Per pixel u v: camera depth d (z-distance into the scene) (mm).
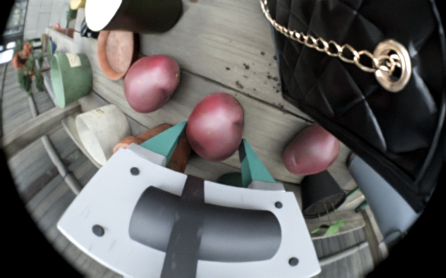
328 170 203
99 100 252
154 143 104
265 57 169
